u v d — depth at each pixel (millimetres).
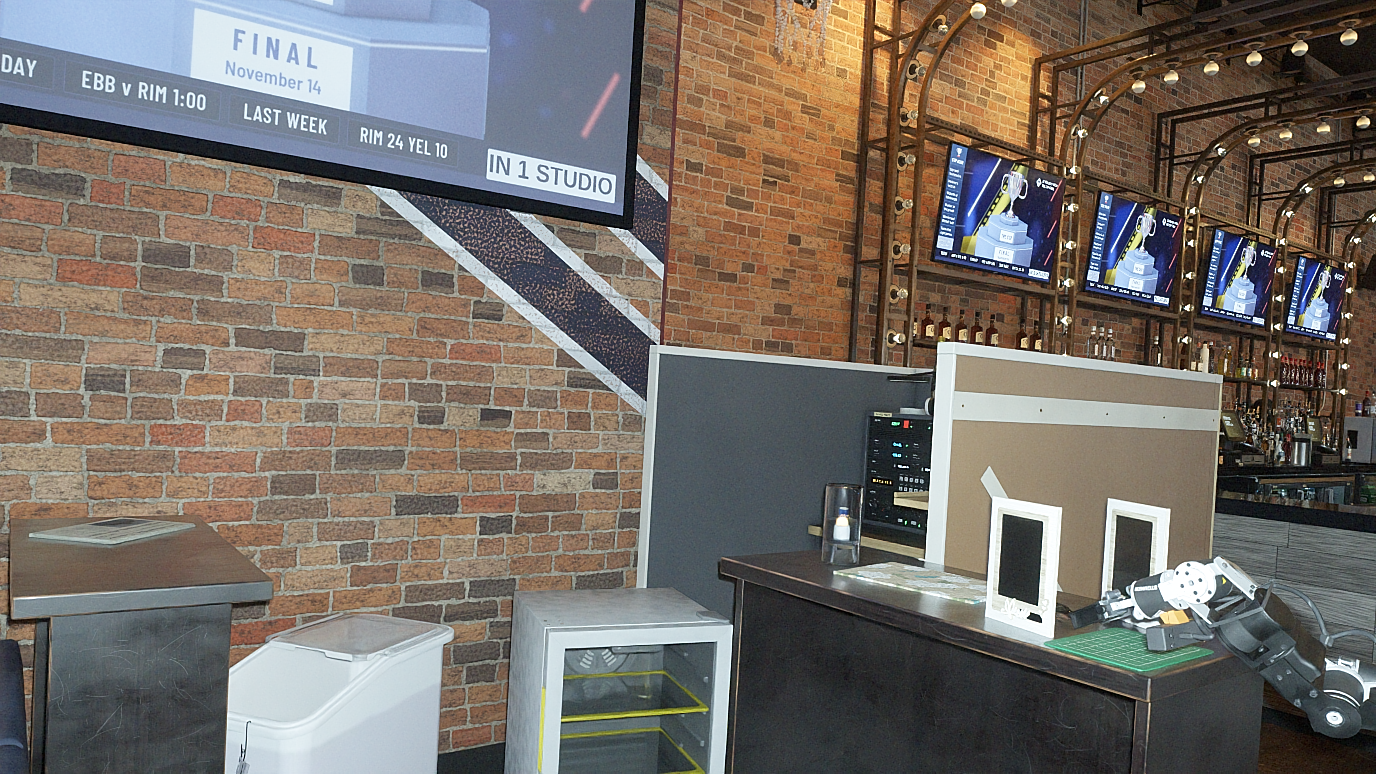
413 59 2992
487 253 3245
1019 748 2035
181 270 2688
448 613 3216
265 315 2828
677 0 3671
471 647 3272
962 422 2392
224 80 2670
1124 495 2879
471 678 3276
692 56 5353
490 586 3305
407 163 2996
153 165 2634
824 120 5985
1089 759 1904
